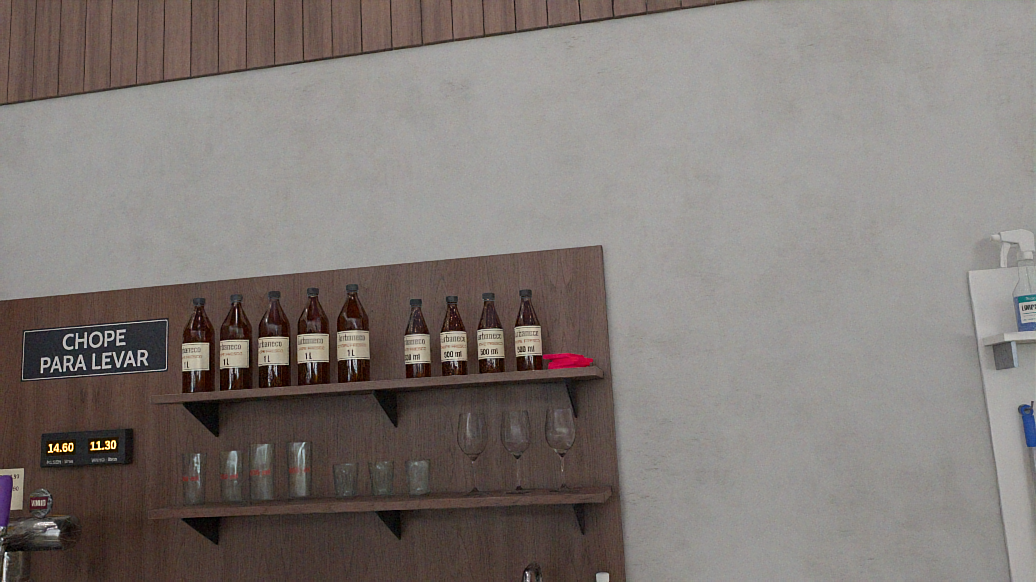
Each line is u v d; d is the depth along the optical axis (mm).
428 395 2260
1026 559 1941
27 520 2099
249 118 2527
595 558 2113
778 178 2196
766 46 2254
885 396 2066
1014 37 2134
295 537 2273
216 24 2578
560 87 2350
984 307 2039
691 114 2266
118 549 2368
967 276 2067
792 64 2233
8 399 2509
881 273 2111
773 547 2064
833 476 2062
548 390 2199
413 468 2238
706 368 2159
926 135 2140
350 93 2474
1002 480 1975
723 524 2094
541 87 2361
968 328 2052
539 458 2177
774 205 2187
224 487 2334
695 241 2213
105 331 2479
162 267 2509
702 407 2146
